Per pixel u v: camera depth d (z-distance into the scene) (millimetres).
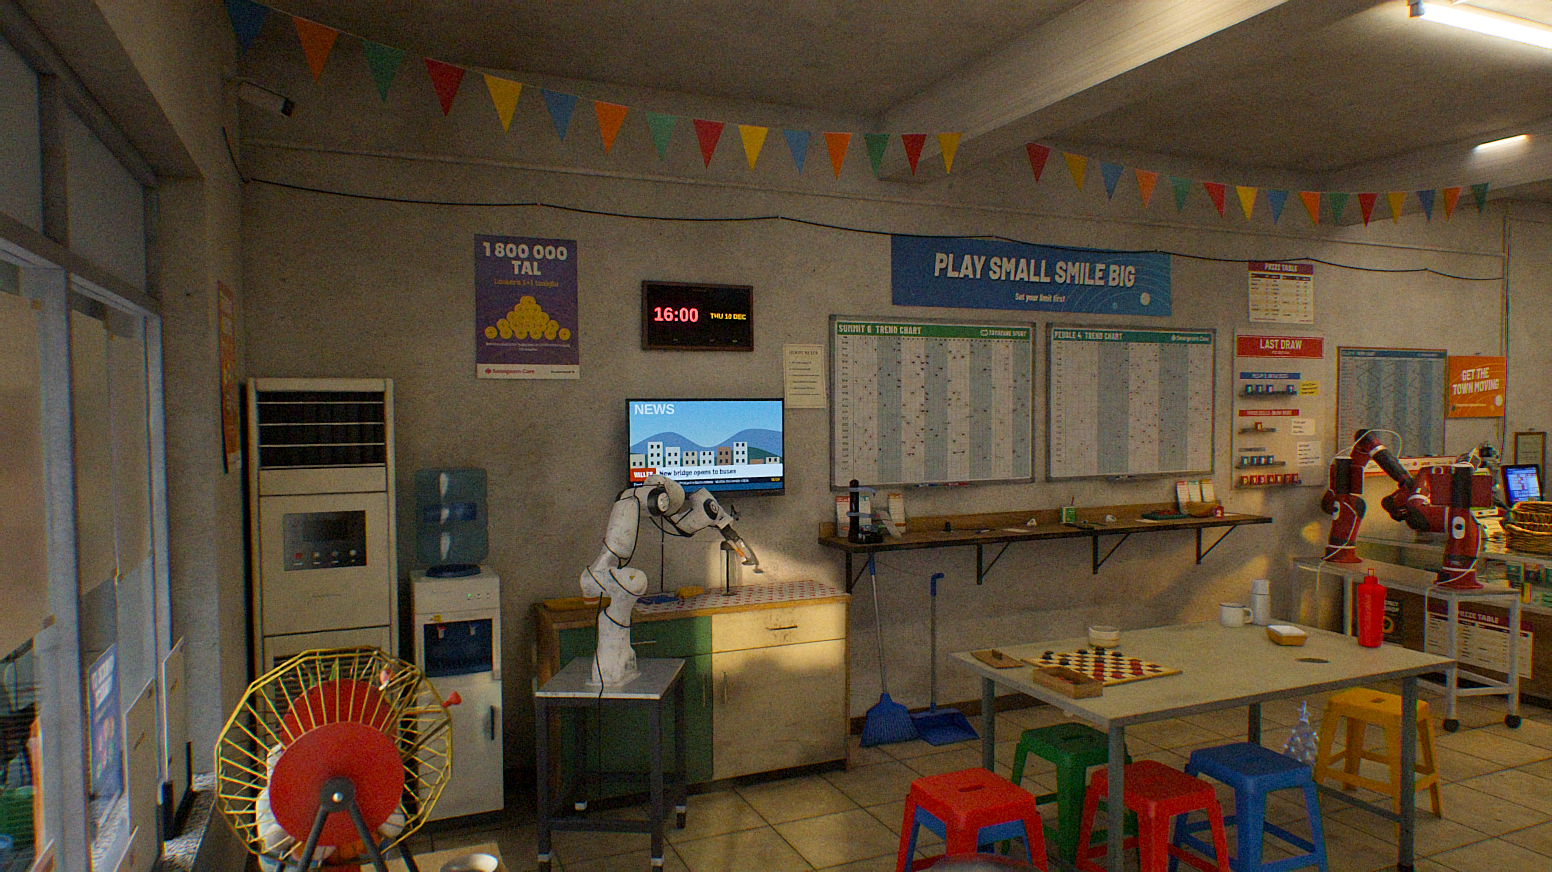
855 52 3877
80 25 1647
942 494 4977
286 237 3753
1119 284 5381
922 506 4932
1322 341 6027
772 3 3401
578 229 4195
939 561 4984
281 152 3736
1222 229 5658
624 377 4298
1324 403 6054
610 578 3462
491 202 4049
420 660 3669
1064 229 5224
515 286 4097
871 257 4766
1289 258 5901
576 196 4187
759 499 4575
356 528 3598
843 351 4705
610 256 4255
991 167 5025
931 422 4916
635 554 4347
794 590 4412
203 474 2756
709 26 3603
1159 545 5570
